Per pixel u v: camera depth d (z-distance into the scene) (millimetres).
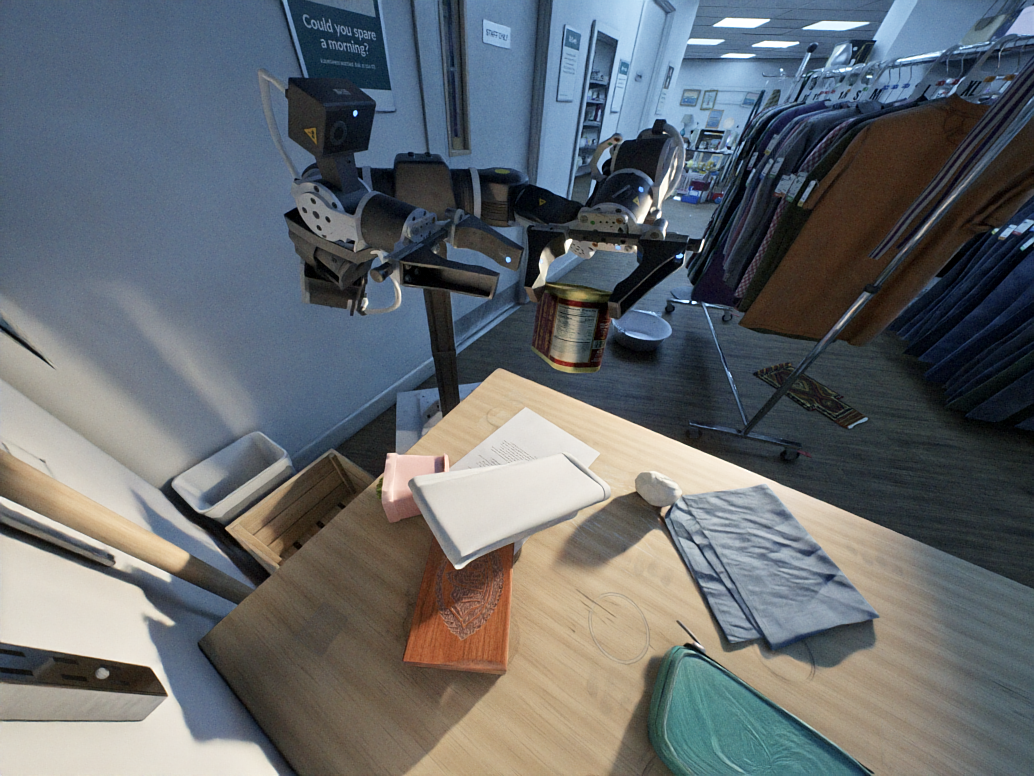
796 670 356
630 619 386
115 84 657
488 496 384
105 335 783
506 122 1749
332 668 342
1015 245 1724
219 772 225
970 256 1924
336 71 958
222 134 815
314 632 364
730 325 2598
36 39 572
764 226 1312
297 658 347
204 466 1068
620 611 391
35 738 155
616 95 2621
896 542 470
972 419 1881
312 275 463
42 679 160
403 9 1051
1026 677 360
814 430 1763
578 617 385
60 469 492
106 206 708
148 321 836
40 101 598
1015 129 758
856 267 1120
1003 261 1739
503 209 643
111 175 697
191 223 832
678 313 2715
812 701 338
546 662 353
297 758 295
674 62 3536
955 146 881
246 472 1192
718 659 361
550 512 375
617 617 387
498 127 1713
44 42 579
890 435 1758
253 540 1027
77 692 171
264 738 302
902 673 358
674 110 8454
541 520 366
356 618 375
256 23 788
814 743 296
